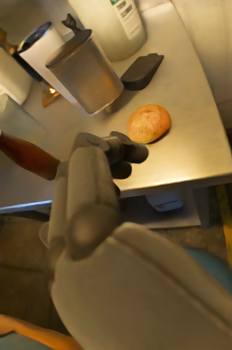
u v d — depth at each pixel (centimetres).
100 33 38.0
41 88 59.2
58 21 55.4
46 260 6.3
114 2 32.3
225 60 66.5
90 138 8.6
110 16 34.4
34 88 62.1
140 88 36.5
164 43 39.6
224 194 102.2
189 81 32.1
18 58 41.6
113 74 31.1
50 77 35.7
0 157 54.1
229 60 66.3
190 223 83.8
